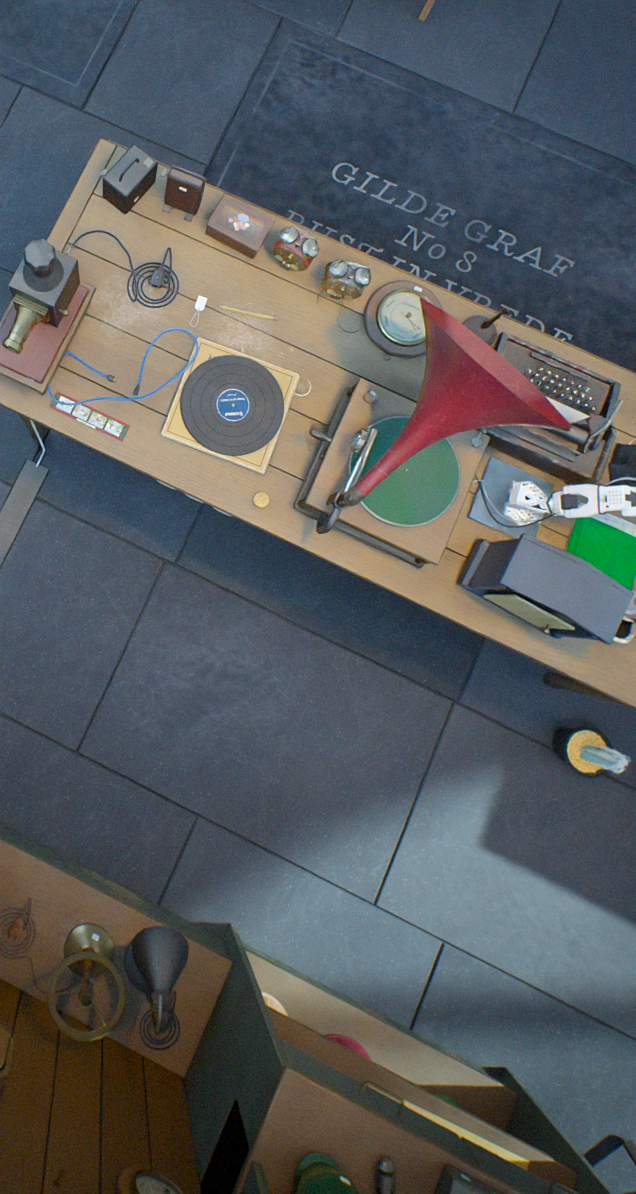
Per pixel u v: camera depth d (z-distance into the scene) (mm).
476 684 2690
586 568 1731
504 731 2663
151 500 2807
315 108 3059
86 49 3112
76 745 2670
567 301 2917
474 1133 2092
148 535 2786
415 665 2702
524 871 2588
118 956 2389
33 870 2433
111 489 2816
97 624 2736
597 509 1826
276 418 2053
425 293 2115
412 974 2540
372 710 2679
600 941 2551
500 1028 2510
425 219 2977
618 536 2009
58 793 2644
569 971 2537
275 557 2770
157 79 3087
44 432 2800
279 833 2616
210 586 2755
